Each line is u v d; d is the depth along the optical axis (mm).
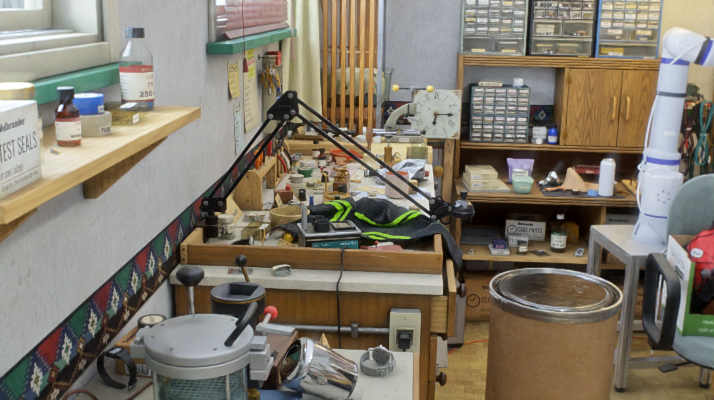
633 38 4057
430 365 1955
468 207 2050
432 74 4278
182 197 2035
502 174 4214
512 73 4244
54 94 1183
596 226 3566
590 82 3931
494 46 4121
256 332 1532
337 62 4301
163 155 1867
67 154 1025
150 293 1803
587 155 4280
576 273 2778
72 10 1454
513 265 4090
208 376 1119
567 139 4007
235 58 2584
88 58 1386
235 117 2609
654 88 3914
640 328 3687
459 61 3956
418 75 4284
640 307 3893
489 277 4025
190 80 2072
